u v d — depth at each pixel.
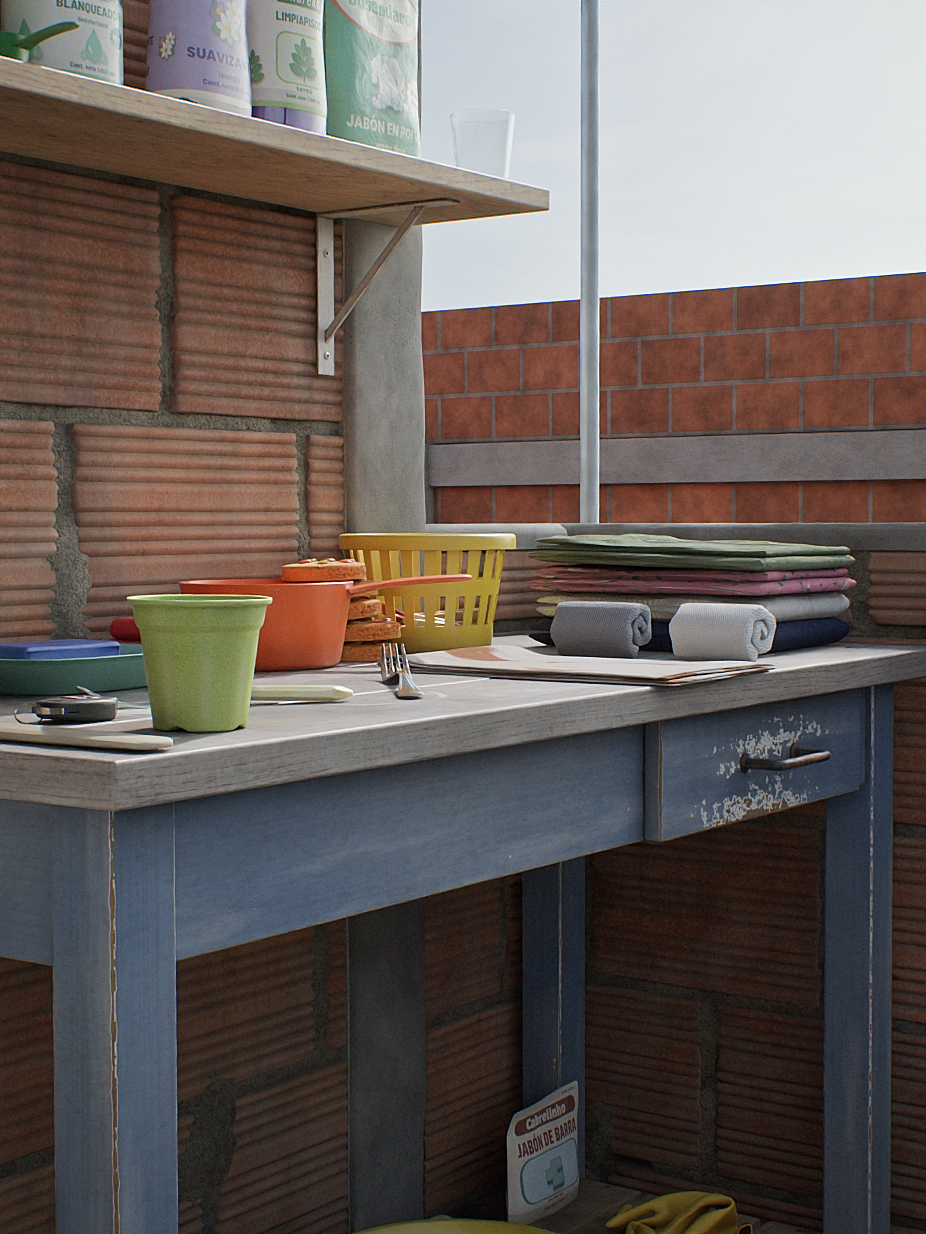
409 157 1.833
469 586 1.965
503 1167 2.363
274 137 1.680
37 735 1.205
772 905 2.308
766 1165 2.325
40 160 1.743
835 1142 2.110
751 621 1.838
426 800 1.450
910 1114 2.217
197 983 1.928
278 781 1.243
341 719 1.359
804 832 2.277
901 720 2.204
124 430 1.826
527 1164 2.192
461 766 1.485
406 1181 2.193
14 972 1.738
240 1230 1.986
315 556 2.052
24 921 1.243
